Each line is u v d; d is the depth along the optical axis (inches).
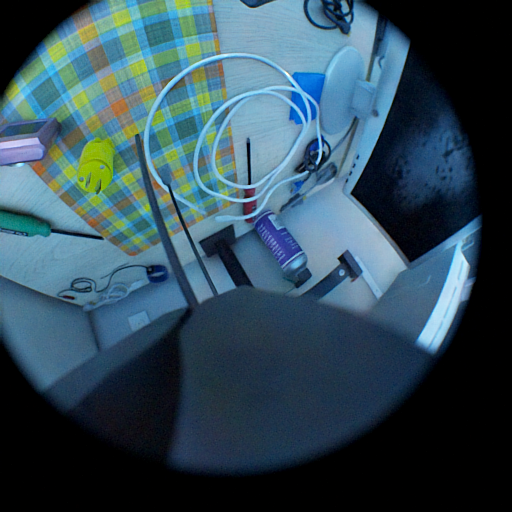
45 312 9.37
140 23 3.03
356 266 11.06
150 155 7.89
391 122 7.34
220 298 2.01
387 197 10.88
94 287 13.35
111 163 5.51
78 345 11.14
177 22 3.57
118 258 12.30
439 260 7.25
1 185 3.44
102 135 5.77
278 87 7.73
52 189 5.71
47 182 5.31
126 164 7.51
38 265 7.70
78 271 10.71
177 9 3.09
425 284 7.30
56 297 11.10
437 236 6.81
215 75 6.19
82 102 4.21
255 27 4.69
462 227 4.47
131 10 2.45
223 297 2.00
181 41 4.32
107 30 2.65
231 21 4.21
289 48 6.01
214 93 6.93
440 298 4.67
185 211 12.29
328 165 17.30
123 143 6.65
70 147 5.14
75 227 8.11
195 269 19.10
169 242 2.50
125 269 13.83
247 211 14.44
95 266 11.46
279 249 15.60
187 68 5.31
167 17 3.25
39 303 9.16
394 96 5.95
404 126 6.54
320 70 7.67
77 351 10.45
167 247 2.45
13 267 6.09
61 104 3.66
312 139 12.90
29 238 6.16
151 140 7.33
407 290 9.40
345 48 6.15
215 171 10.57
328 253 17.97
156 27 3.43
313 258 17.99
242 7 3.70
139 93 5.35
